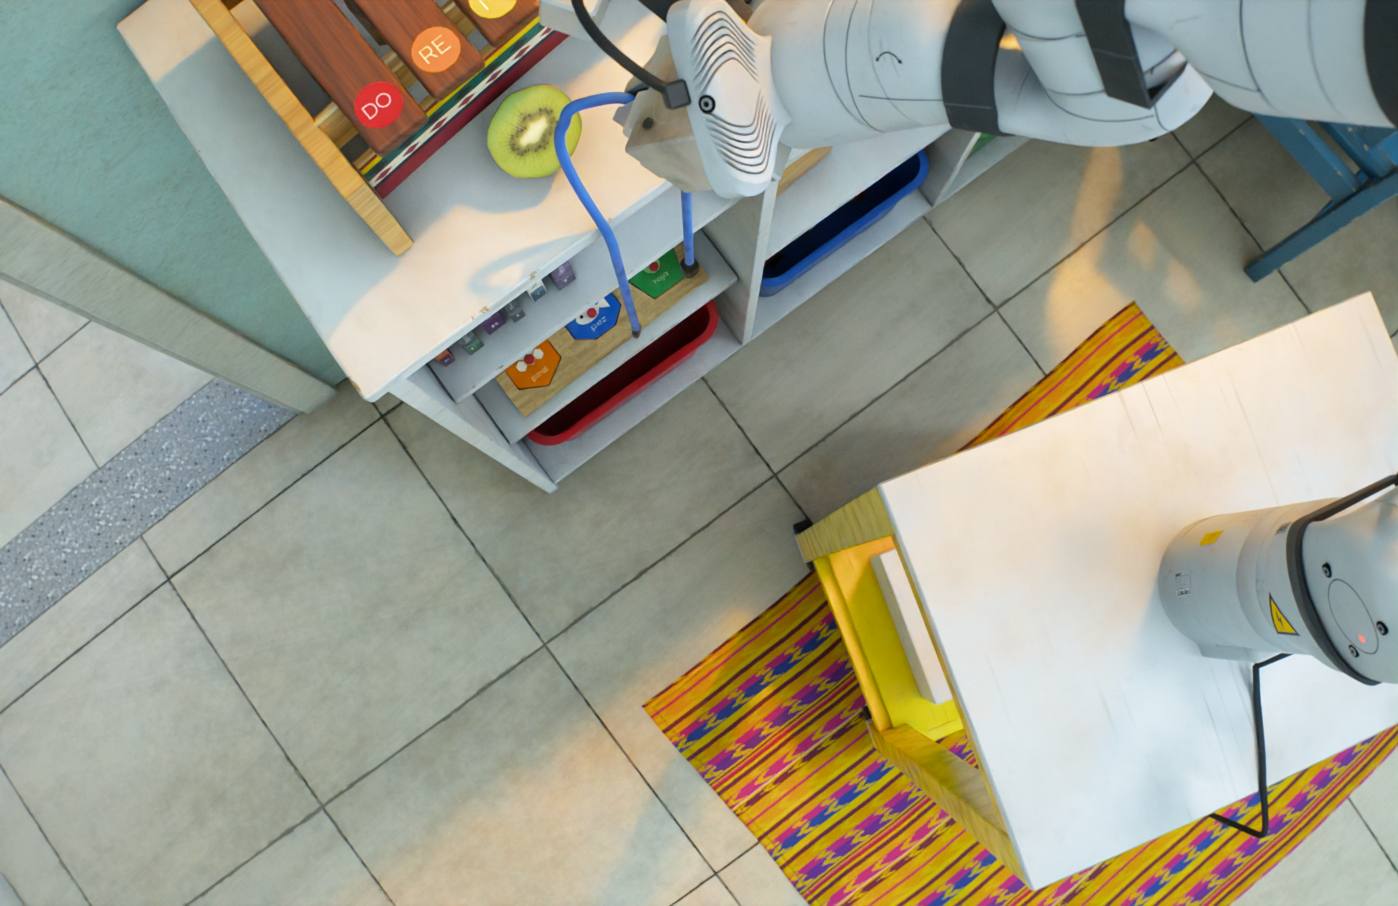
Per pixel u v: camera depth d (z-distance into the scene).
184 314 1.289
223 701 1.811
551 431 1.778
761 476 1.844
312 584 1.829
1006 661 0.883
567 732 1.807
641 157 0.651
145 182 1.046
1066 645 0.884
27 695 1.811
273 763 1.801
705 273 1.464
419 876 1.785
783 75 0.566
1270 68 0.384
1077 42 0.454
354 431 1.852
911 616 1.503
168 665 1.816
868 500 0.974
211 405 1.856
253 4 0.814
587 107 0.702
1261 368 0.904
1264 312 1.869
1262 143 1.897
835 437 1.850
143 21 0.813
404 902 1.781
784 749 1.802
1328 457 0.897
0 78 0.799
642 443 1.850
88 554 1.833
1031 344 1.864
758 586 1.828
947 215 1.884
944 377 1.859
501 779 1.800
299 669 1.816
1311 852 1.783
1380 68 0.345
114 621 1.825
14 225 0.937
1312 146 1.556
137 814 1.793
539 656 1.818
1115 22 0.421
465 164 0.801
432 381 1.076
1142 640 0.884
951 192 1.820
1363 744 1.798
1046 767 0.875
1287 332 0.907
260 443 1.851
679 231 1.148
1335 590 0.610
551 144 0.772
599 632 1.821
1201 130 1.899
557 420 1.782
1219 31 0.394
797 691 1.810
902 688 1.594
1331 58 0.361
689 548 1.834
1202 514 0.893
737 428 1.852
